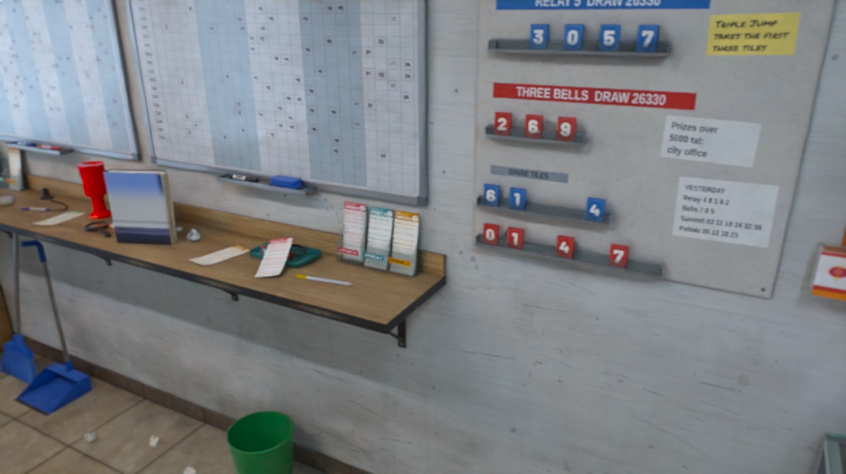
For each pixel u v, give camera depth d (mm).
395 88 1776
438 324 1991
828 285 1361
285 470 2320
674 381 1667
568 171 1616
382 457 2316
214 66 2082
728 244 1483
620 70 1476
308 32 1858
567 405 1854
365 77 1812
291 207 2138
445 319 1971
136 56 2243
